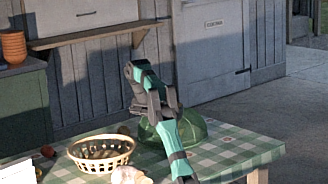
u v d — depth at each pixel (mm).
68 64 4376
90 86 4539
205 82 5330
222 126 2598
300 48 7461
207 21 5202
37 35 4150
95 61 4531
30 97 3557
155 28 4861
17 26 4038
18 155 2419
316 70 6299
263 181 2388
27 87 3529
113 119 4754
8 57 3501
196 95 5287
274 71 6016
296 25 8055
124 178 2021
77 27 4354
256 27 5707
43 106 3623
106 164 2125
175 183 1692
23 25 4069
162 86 1777
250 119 4850
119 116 4789
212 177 2105
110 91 4686
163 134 1744
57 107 4389
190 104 5260
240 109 5135
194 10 5074
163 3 4863
